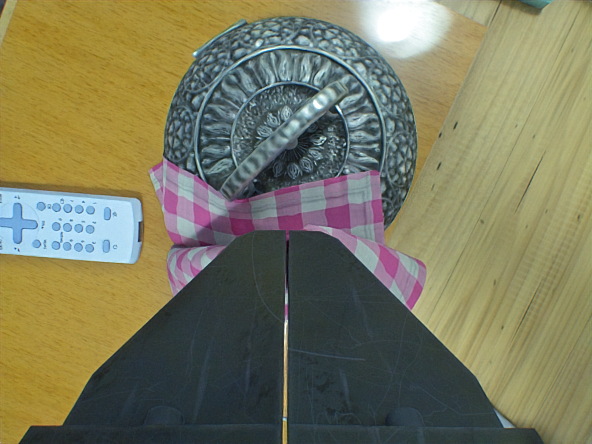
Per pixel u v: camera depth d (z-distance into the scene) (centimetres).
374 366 6.7
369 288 8.9
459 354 34.0
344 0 30.6
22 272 33.0
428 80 31.2
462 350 33.9
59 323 33.4
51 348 33.7
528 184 32.4
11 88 31.3
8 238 30.4
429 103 31.4
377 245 17.5
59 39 30.9
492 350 33.9
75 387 34.0
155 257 32.8
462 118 31.9
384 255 17.2
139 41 30.9
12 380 34.0
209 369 6.6
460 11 31.0
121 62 31.1
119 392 6.1
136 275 33.0
